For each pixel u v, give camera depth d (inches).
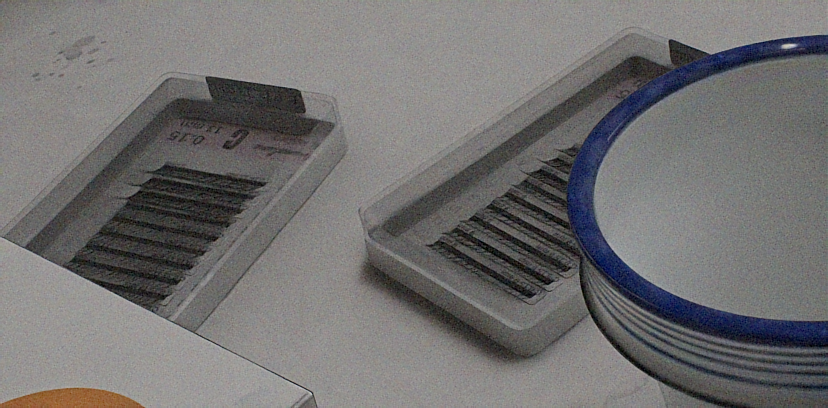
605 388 14.91
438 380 15.40
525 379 15.19
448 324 16.00
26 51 21.87
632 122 12.33
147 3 22.32
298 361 15.98
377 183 18.07
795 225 13.11
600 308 11.49
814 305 13.45
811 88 12.73
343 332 16.19
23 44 22.03
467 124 18.65
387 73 19.82
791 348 10.18
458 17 20.55
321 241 17.42
